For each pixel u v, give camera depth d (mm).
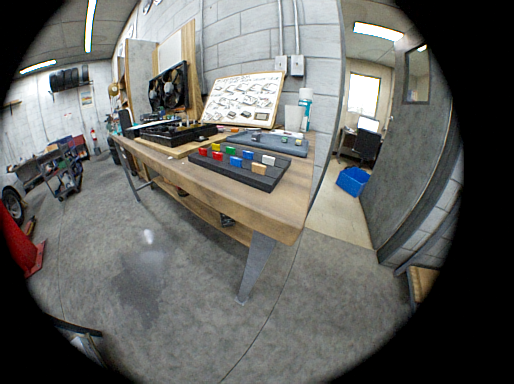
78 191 1360
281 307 484
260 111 526
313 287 551
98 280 480
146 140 364
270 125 497
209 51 754
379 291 320
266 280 657
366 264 548
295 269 696
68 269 419
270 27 470
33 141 1205
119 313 348
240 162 173
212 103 689
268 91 513
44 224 633
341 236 852
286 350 247
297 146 307
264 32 504
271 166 180
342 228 925
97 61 2180
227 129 525
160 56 893
